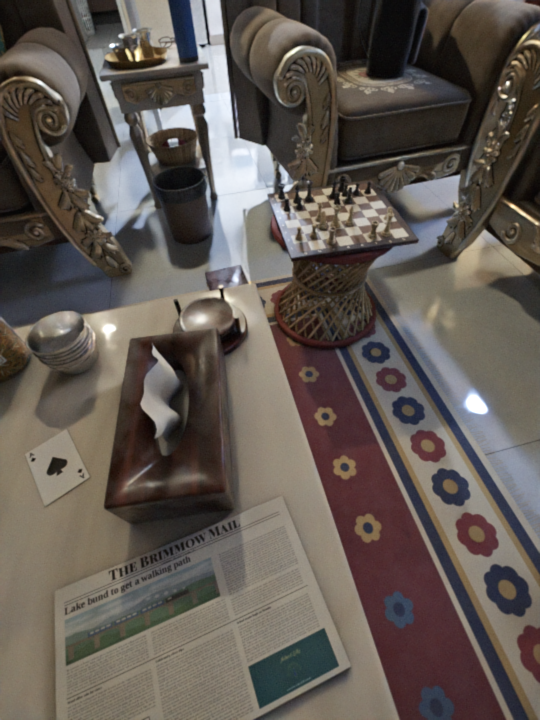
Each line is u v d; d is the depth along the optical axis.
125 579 0.353
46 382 0.521
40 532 0.390
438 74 1.376
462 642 0.654
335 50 1.579
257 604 0.336
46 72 0.933
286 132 1.455
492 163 1.088
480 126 1.296
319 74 1.008
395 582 0.719
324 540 0.374
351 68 1.395
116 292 1.339
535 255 1.038
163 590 0.346
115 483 0.347
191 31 1.240
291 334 1.132
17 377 0.529
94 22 5.418
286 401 0.484
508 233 1.107
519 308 1.200
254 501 0.403
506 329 1.143
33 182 1.071
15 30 1.263
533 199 1.074
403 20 1.167
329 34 1.529
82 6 4.643
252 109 1.581
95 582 0.352
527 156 0.997
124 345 0.561
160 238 1.558
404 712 0.599
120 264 1.365
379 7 1.166
